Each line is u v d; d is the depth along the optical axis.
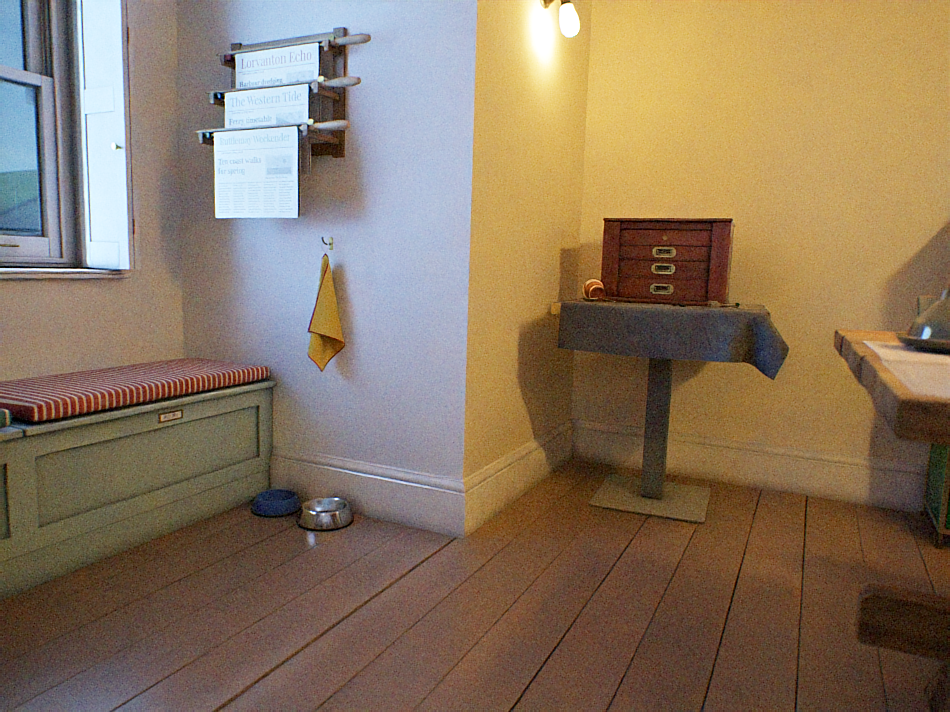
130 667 1.457
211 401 2.265
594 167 3.004
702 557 2.114
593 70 2.963
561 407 3.034
